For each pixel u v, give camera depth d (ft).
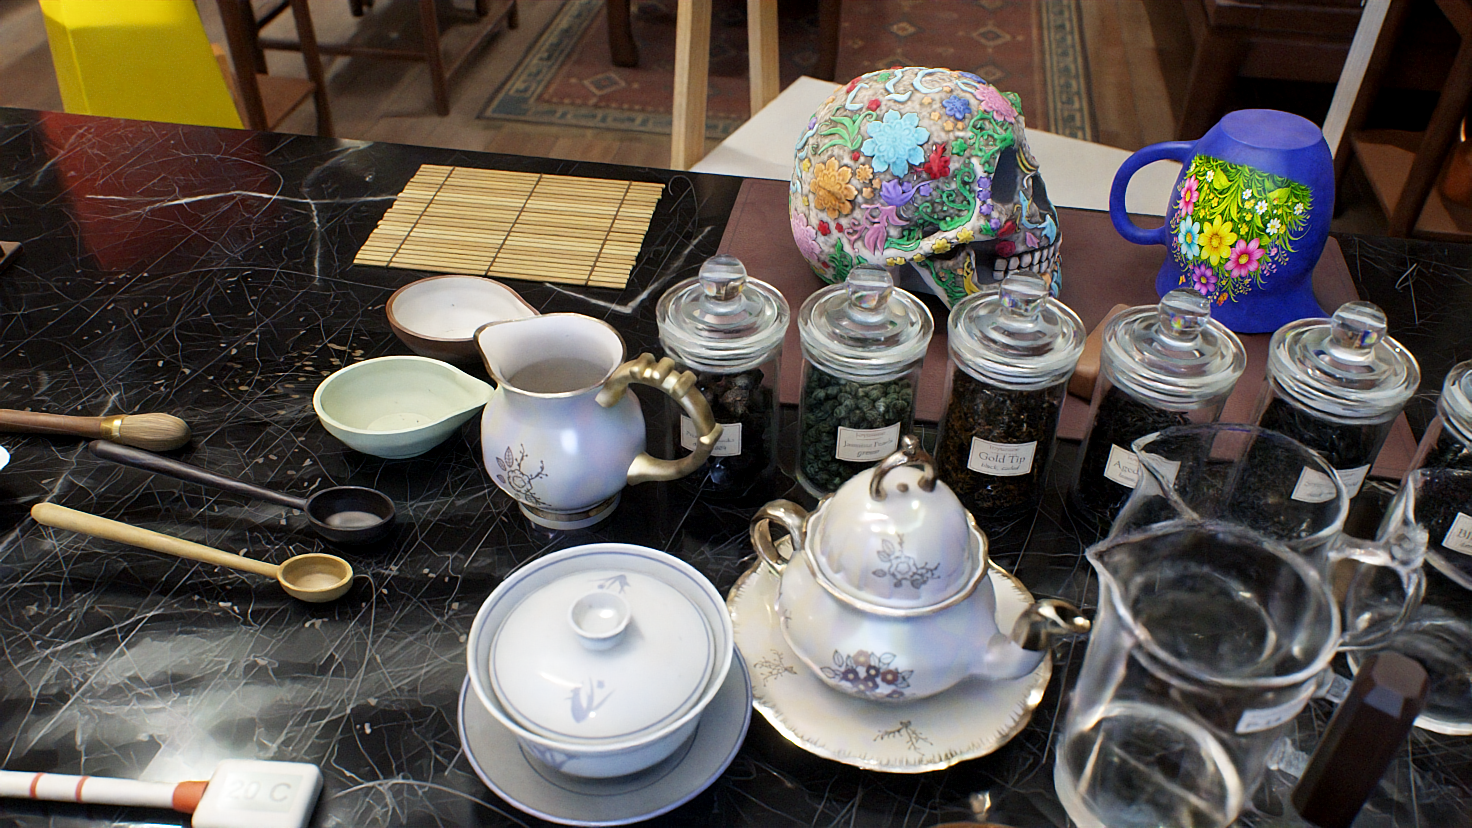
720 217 2.983
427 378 2.349
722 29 10.987
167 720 1.814
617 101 9.796
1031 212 2.477
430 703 1.843
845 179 2.436
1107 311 2.661
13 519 2.141
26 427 2.294
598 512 2.140
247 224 2.934
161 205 3.000
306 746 1.781
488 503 2.185
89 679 1.871
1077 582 2.050
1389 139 8.000
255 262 2.802
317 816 1.692
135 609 1.982
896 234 2.460
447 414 2.202
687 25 4.994
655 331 2.605
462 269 2.773
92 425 2.275
